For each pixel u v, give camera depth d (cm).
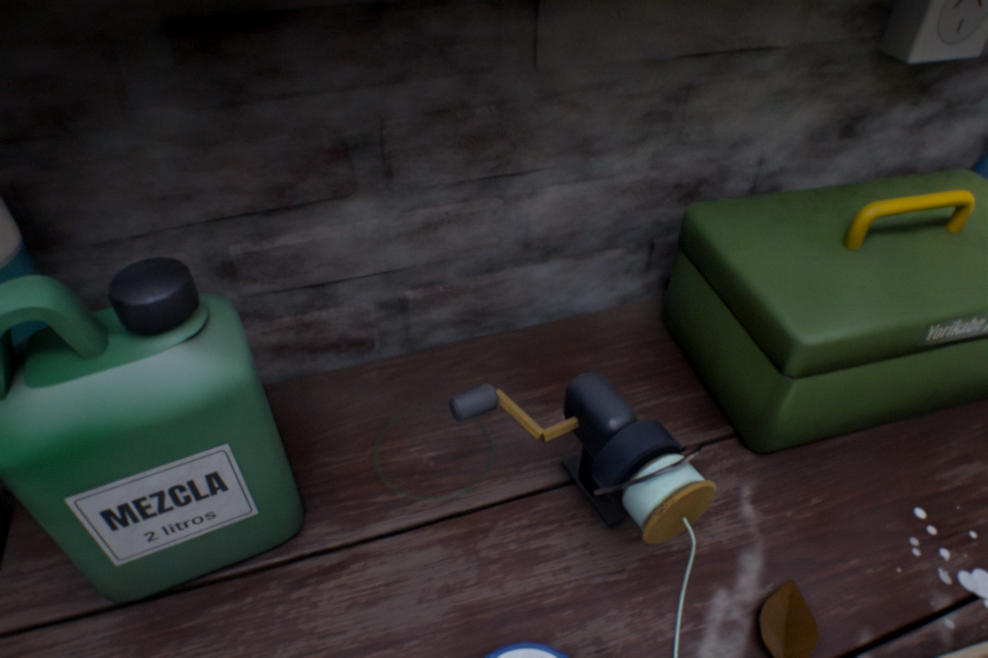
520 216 53.7
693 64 49.5
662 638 38.8
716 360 51.4
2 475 30.6
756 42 49.2
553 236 55.4
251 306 51.1
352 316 54.1
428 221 50.6
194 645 38.3
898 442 49.7
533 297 59.5
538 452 49.3
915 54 50.2
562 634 39.1
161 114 39.8
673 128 52.8
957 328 43.8
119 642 38.3
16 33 34.4
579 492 46.6
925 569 41.8
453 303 56.8
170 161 41.3
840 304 43.2
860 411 48.1
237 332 36.2
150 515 35.7
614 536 44.0
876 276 45.5
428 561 42.6
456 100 45.5
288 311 52.5
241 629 39.1
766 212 51.6
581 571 42.1
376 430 50.8
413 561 42.6
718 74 50.6
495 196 51.7
